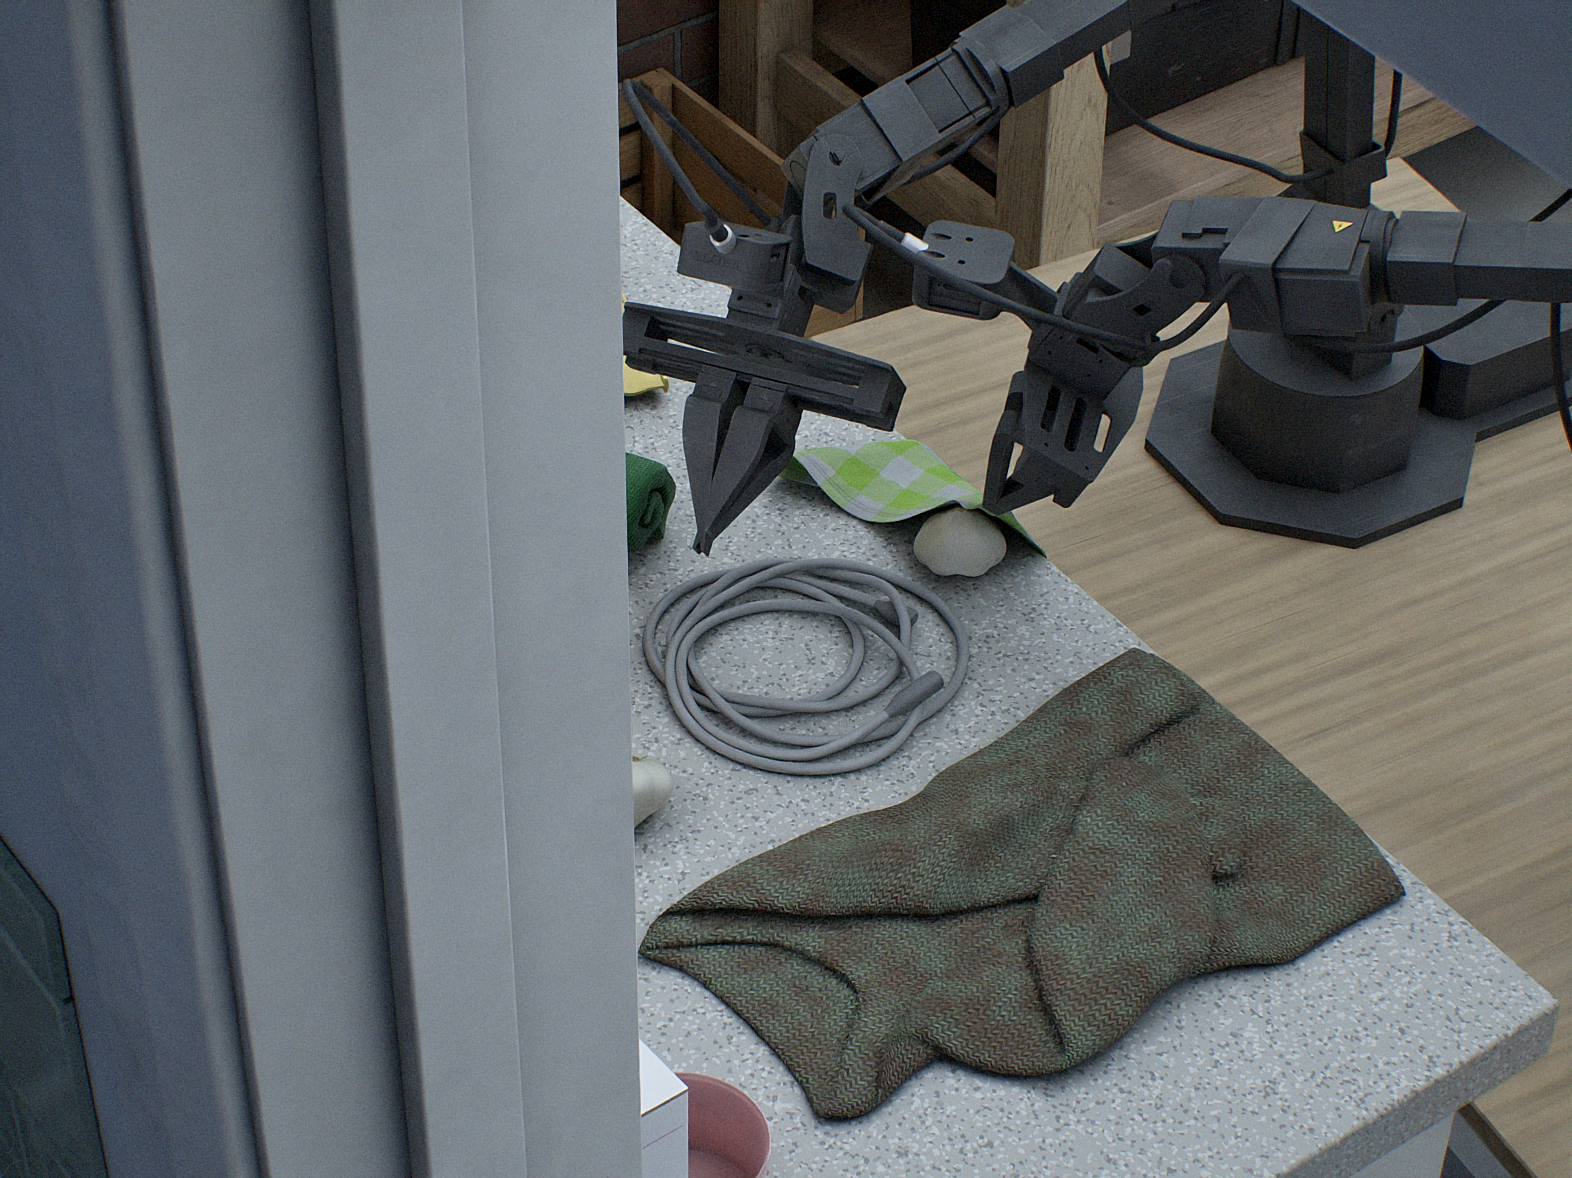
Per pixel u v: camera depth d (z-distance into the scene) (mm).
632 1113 1064
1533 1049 1777
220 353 803
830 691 1924
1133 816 1822
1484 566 2203
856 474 2059
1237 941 1778
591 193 845
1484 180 3894
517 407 870
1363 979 1777
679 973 1779
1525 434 2301
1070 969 1749
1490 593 2184
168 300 785
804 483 2063
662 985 1773
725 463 1859
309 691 881
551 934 993
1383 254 1775
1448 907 1815
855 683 1938
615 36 821
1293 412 2210
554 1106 1039
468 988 964
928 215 3524
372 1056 976
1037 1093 1722
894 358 2354
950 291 1859
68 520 843
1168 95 3528
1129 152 3489
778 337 1854
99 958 975
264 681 870
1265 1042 1746
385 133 780
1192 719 1904
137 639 852
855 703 1920
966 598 1990
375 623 868
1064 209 3327
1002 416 1917
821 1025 1749
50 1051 1119
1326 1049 1743
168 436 809
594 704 949
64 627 880
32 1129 1183
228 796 885
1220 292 1776
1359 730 2092
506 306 849
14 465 863
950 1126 1706
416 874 925
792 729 1911
